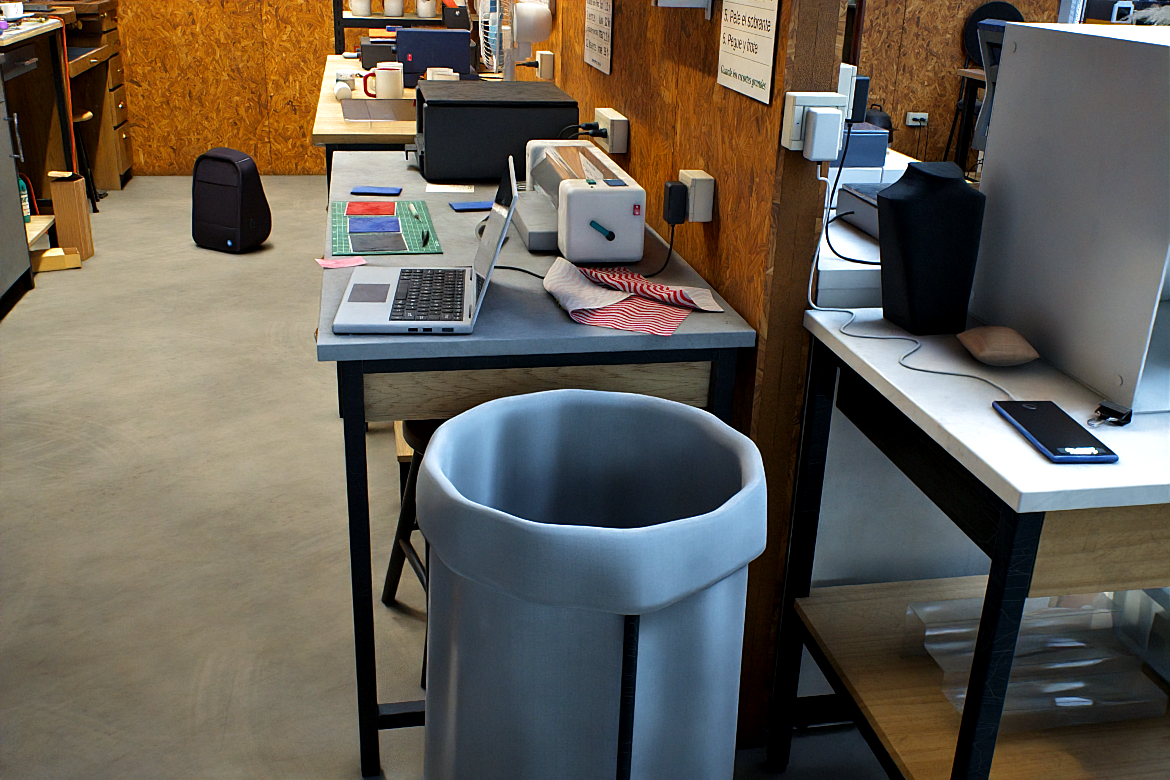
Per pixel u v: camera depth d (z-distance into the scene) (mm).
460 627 1242
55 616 2239
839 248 1759
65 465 2860
